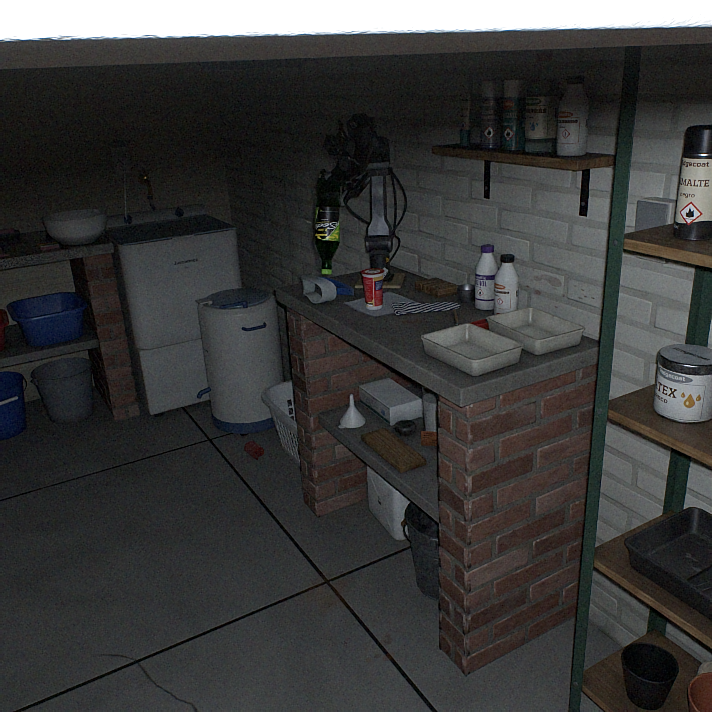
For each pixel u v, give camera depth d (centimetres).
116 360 328.0
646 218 149.0
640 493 174.6
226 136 367.6
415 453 209.1
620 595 188.7
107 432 327.2
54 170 338.4
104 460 302.8
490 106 177.6
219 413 316.5
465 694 180.6
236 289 320.7
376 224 225.0
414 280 233.4
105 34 9.1
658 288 156.3
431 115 213.1
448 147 190.0
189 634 204.9
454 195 212.4
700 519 156.2
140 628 208.1
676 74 141.1
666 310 155.8
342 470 254.4
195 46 11.9
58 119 332.8
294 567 230.7
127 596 221.4
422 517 223.9
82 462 302.1
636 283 161.2
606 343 134.3
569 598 199.1
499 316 183.3
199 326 333.2
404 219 238.7
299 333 231.5
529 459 172.5
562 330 178.0
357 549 237.9
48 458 306.8
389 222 247.5
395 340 181.9
